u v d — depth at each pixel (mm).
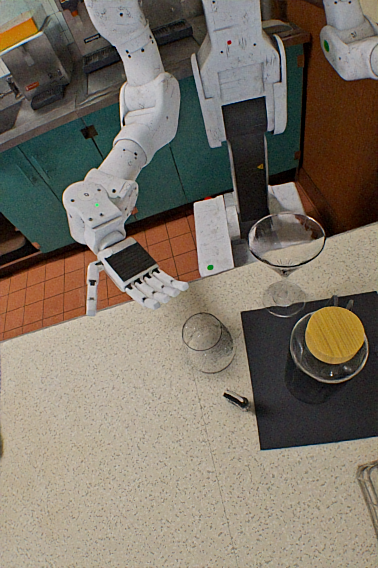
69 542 450
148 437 512
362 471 382
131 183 592
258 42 599
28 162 1421
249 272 627
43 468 524
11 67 1267
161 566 407
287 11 1253
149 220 2041
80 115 1262
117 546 434
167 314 624
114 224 526
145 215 1877
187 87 1292
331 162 1440
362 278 559
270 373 512
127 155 619
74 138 1379
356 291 550
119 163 610
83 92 1307
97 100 1230
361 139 1128
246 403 455
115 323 645
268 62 641
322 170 1567
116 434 527
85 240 546
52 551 447
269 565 378
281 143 1636
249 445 468
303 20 1164
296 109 1476
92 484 492
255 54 623
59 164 1472
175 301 635
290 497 417
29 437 561
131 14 514
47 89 1395
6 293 2076
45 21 1258
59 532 461
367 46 533
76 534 455
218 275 642
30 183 1520
